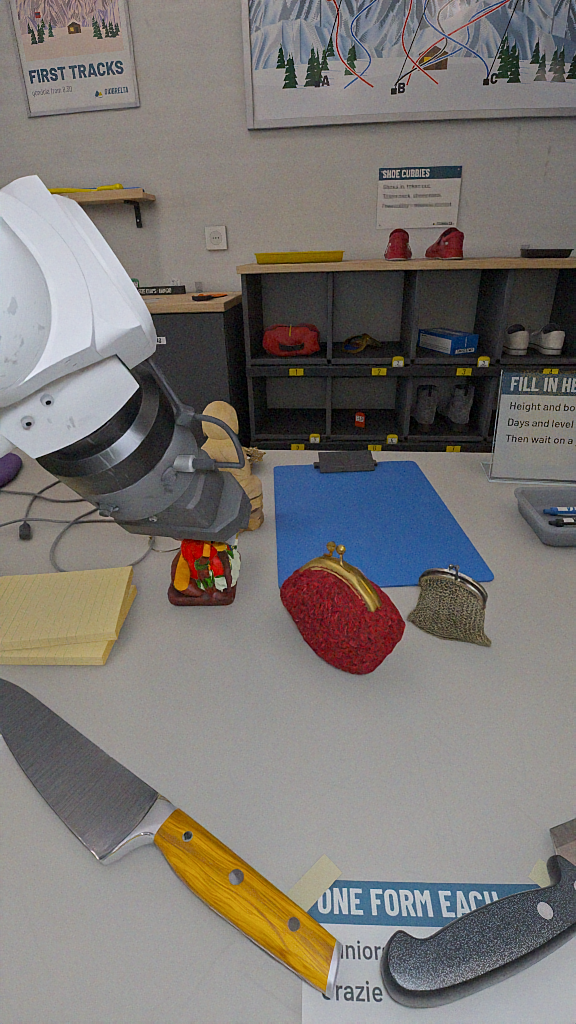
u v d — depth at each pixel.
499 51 1.545
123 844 0.275
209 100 1.703
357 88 1.635
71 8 1.607
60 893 0.264
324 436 1.871
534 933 0.227
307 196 1.817
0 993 0.225
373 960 0.235
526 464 0.697
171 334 1.668
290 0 1.538
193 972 0.232
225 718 0.366
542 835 0.284
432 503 0.651
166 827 0.280
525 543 0.564
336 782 0.319
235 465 0.308
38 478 0.771
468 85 1.598
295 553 0.555
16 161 1.852
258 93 1.669
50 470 0.285
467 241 1.832
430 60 1.577
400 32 1.550
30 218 0.161
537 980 0.224
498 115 1.621
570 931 0.229
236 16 1.581
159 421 0.291
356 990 0.224
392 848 0.281
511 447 0.694
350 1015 0.216
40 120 1.779
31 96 1.743
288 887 0.265
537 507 0.626
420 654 0.417
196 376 1.729
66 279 0.165
